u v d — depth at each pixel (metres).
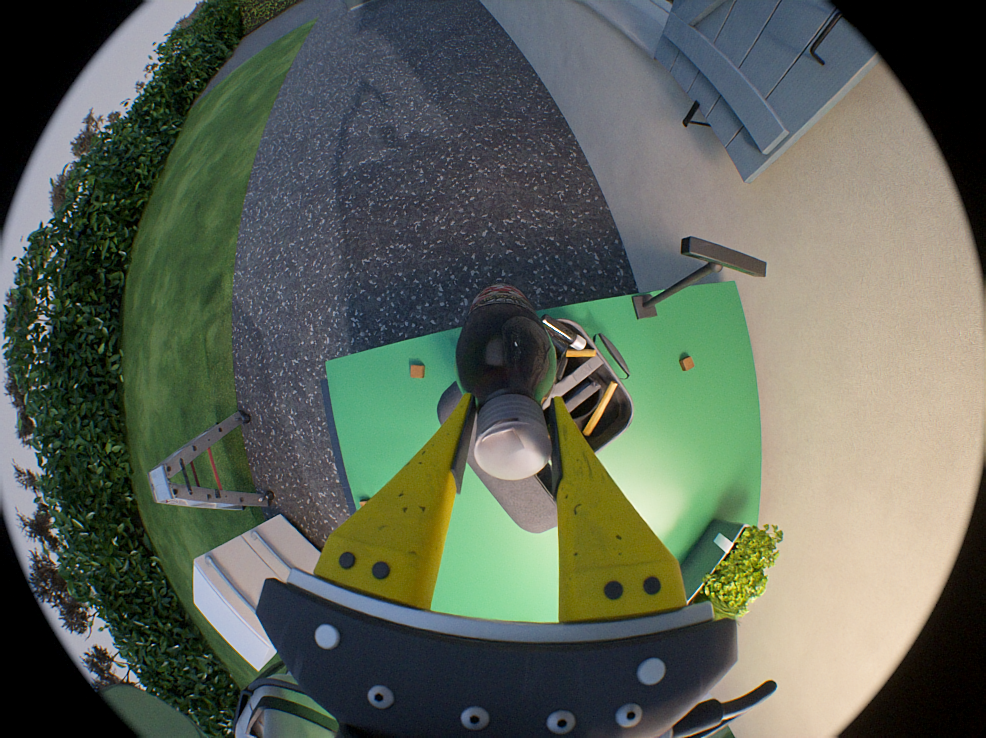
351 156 1.604
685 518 0.617
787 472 0.511
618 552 0.054
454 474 0.083
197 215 1.833
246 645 0.685
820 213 0.277
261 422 1.596
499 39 1.546
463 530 0.678
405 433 0.701
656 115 0.678
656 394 0.642
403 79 1.610
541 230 1.447
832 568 0.256
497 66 1.528
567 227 1.434
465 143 1.515
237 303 1.662
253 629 0.677
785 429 0.529
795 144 0.252
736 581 0.392
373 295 1.530
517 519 0.378
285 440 1.568
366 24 1.781
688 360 0.615
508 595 0.659
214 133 1.969
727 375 0.619
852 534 0.227
